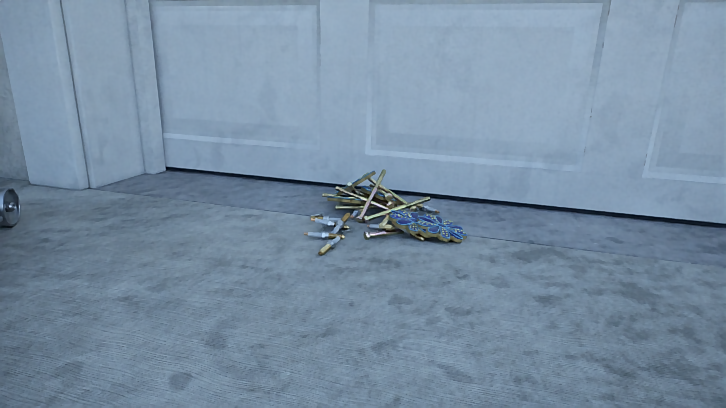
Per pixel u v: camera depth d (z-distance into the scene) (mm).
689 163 948
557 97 979
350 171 1162
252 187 1177
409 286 677
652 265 772
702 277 732
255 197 1092
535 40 960
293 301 627
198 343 529
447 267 744
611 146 975
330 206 1040
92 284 658
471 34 992
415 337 552
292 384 466
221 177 1267
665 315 616
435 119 1066
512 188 1059
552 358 519
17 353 503
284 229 892
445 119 1059
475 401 449
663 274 740
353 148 1143
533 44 963
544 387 472
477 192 1085
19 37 1030
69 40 1029
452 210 1035
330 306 616
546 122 999
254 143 1222
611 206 1009
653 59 909
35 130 1093
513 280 705
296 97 1148
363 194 1035
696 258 806
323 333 555
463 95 1033
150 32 1204
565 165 1019
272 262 745
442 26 1004
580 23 930
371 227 902
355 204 1059
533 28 955
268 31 1121
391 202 964
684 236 911
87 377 468
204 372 480
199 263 734
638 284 703
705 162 938
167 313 589
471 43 997
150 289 648
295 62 1123
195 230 874
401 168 1122
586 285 695
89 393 446
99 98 1111
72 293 632
